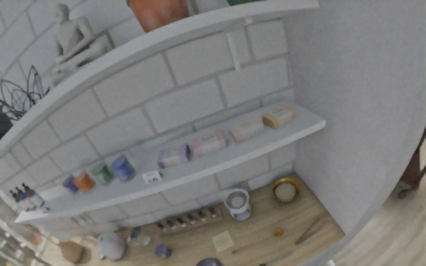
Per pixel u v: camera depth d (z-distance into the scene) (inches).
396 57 5.77
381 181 9.72
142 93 17.50
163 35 8.66
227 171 25.78
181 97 18.66
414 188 28.62
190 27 8.73
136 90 17.18
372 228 33.90
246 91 19.78
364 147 11.41
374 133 9.86
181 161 15.74
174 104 18.89
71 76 8.34
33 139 16.20
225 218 26.10
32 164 17.95
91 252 24.36
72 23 8.65
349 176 14.41
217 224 25.51
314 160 21.51
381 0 4.76
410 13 3.49
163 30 8.51
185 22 8.52
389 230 29.50
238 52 17.29
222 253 20.79
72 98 15.66
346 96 12.04
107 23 12.88
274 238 20.34
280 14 11.63
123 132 19.25
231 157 14.59
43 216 14.05
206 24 8.80
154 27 9.84
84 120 17.30
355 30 8.07
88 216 25.95
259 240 20.89
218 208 28.34
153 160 18.20
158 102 18.37
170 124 19.99
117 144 19.84
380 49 6.76
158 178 14.64
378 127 9.28
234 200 25.08
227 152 15.38
